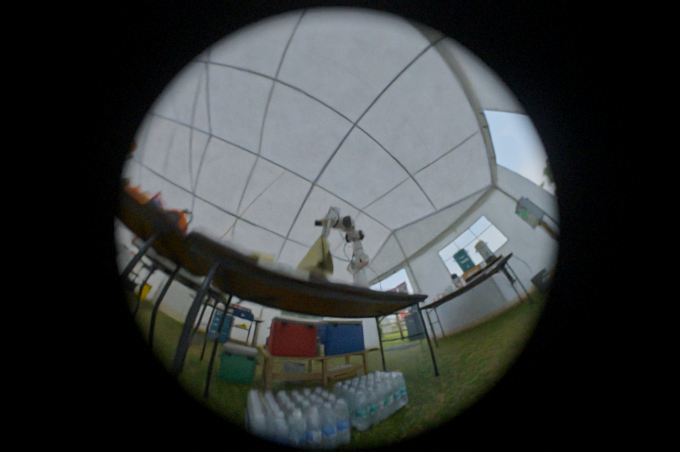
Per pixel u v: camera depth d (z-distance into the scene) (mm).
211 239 287
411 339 2445
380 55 624
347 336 1111
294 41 500
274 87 1071
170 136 1102
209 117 1248
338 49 622
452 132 1164
